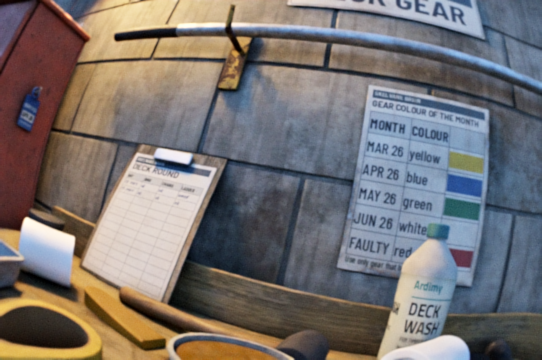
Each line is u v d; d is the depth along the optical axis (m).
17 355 0.126
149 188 0.632
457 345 0.275
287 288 0.532
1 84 0.485
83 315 0.319
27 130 0.601
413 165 0.582
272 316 0.515
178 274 0.525
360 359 0.443
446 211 0.548
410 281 0.383
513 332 0.406
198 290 0.550
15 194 0.578
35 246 0.338
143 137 0.717
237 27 0.659
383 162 0.594
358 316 0.489
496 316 0.427
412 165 0.582
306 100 0.659
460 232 0.533
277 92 0.676
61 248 0.371
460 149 0.569
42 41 0.571
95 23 0.895
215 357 0.238
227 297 0.537
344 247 0.571
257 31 0.650
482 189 0.542
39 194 0.762
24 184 0.612
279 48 0.703
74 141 0.768
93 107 0.781
